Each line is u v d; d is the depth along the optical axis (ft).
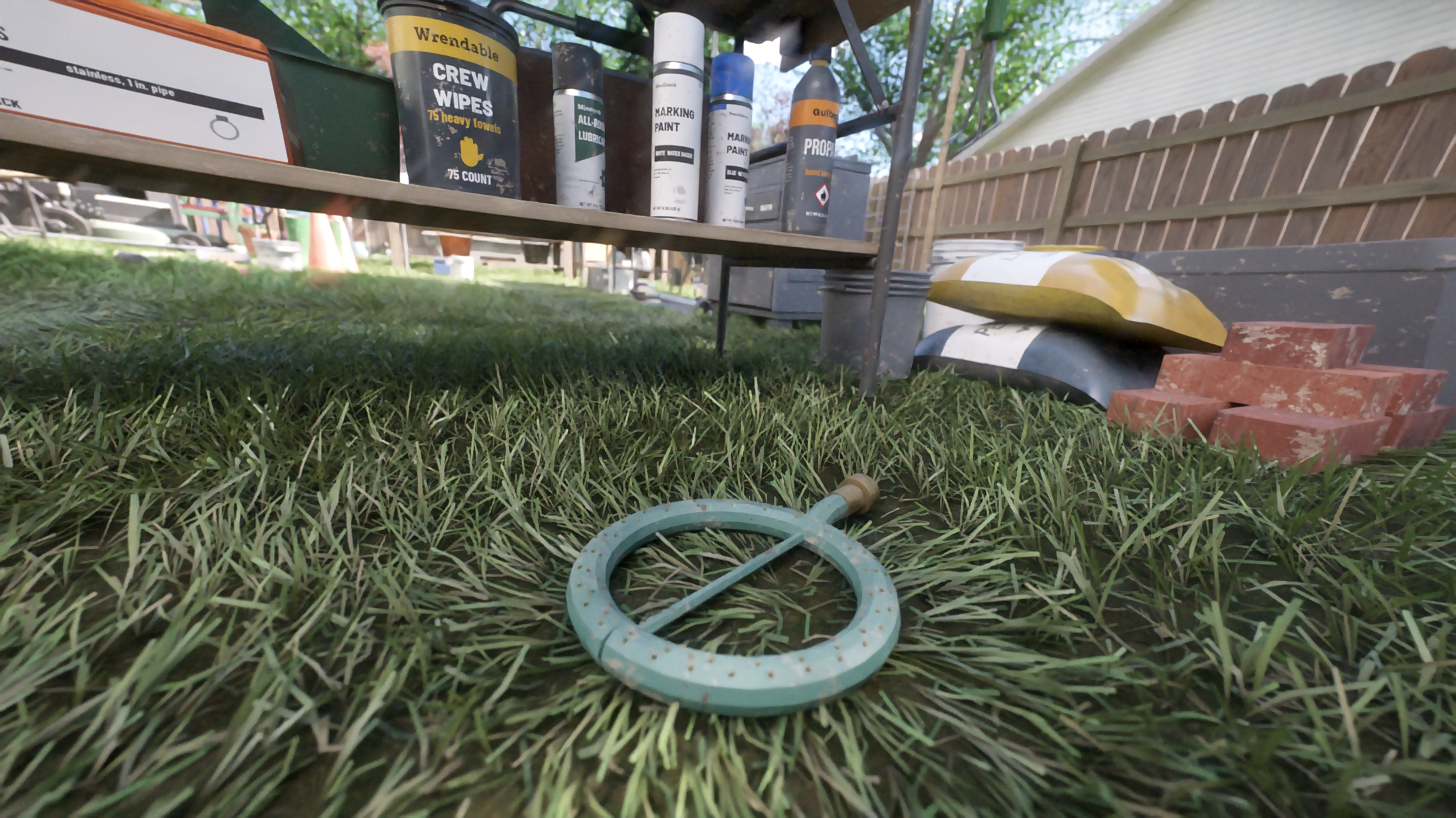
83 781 0.739
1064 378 3.355
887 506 1.649
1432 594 1.134
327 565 1.073
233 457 1.680
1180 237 13.572
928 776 0.768
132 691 0.865
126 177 2.005
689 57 2.195
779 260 3.481
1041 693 0.940
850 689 0.865
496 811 0.686
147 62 1.532
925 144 77.200
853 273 3.661
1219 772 0.838
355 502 1.425
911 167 80.693
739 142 2.570
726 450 1.925
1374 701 1.032
